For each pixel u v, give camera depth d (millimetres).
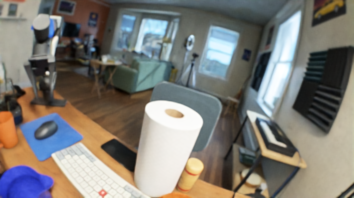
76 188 237
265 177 1078
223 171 1427
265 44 2878
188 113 313
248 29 3623
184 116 292
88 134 449
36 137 301
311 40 906
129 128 1790
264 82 2307
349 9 302
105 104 2203
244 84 3951
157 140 249
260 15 2770
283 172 838
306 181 529
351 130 316
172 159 261
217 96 4405
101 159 369
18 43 1187
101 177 286
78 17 4043
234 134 2414
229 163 1587
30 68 244
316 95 727
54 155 280
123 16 5276
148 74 2974
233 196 337
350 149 283
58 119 445
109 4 5083
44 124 342
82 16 4184
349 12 312
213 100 721
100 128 508
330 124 495
